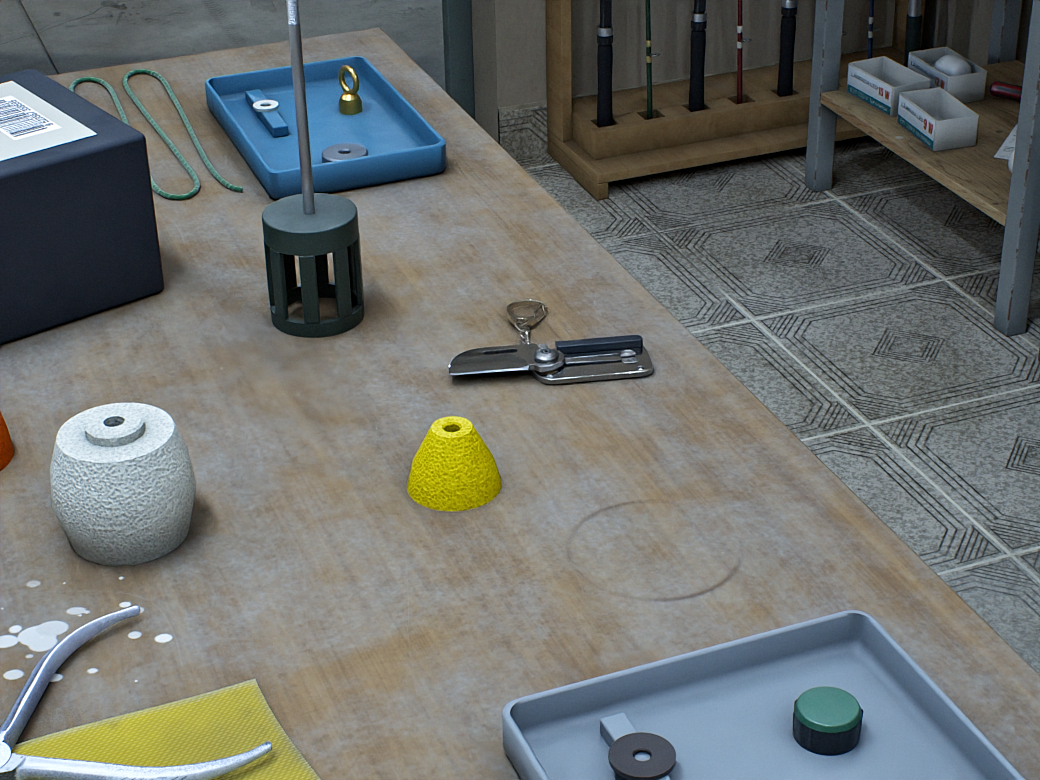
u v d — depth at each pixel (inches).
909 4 132.30
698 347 36.85
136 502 30.08
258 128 46.75
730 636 28.84
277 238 36.60
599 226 121.72
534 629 29.08
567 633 28.98
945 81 119.01
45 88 39.82
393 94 47.18
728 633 28.91
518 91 129.46
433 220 42.21
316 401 35.29
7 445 33.55
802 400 101.96
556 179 128.41
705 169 129.42
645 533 31.30
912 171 128.46
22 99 39.25
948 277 114.48
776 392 102.76
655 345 36.95
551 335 37.39
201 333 37.74
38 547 31.27
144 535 30.42
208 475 33.11
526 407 34.96
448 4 129.59
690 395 35.23
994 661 28.19
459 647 28.73
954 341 107.41
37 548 31.25
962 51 134.70
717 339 108.15
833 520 31.53
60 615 29.62
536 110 130.36
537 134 131.27
